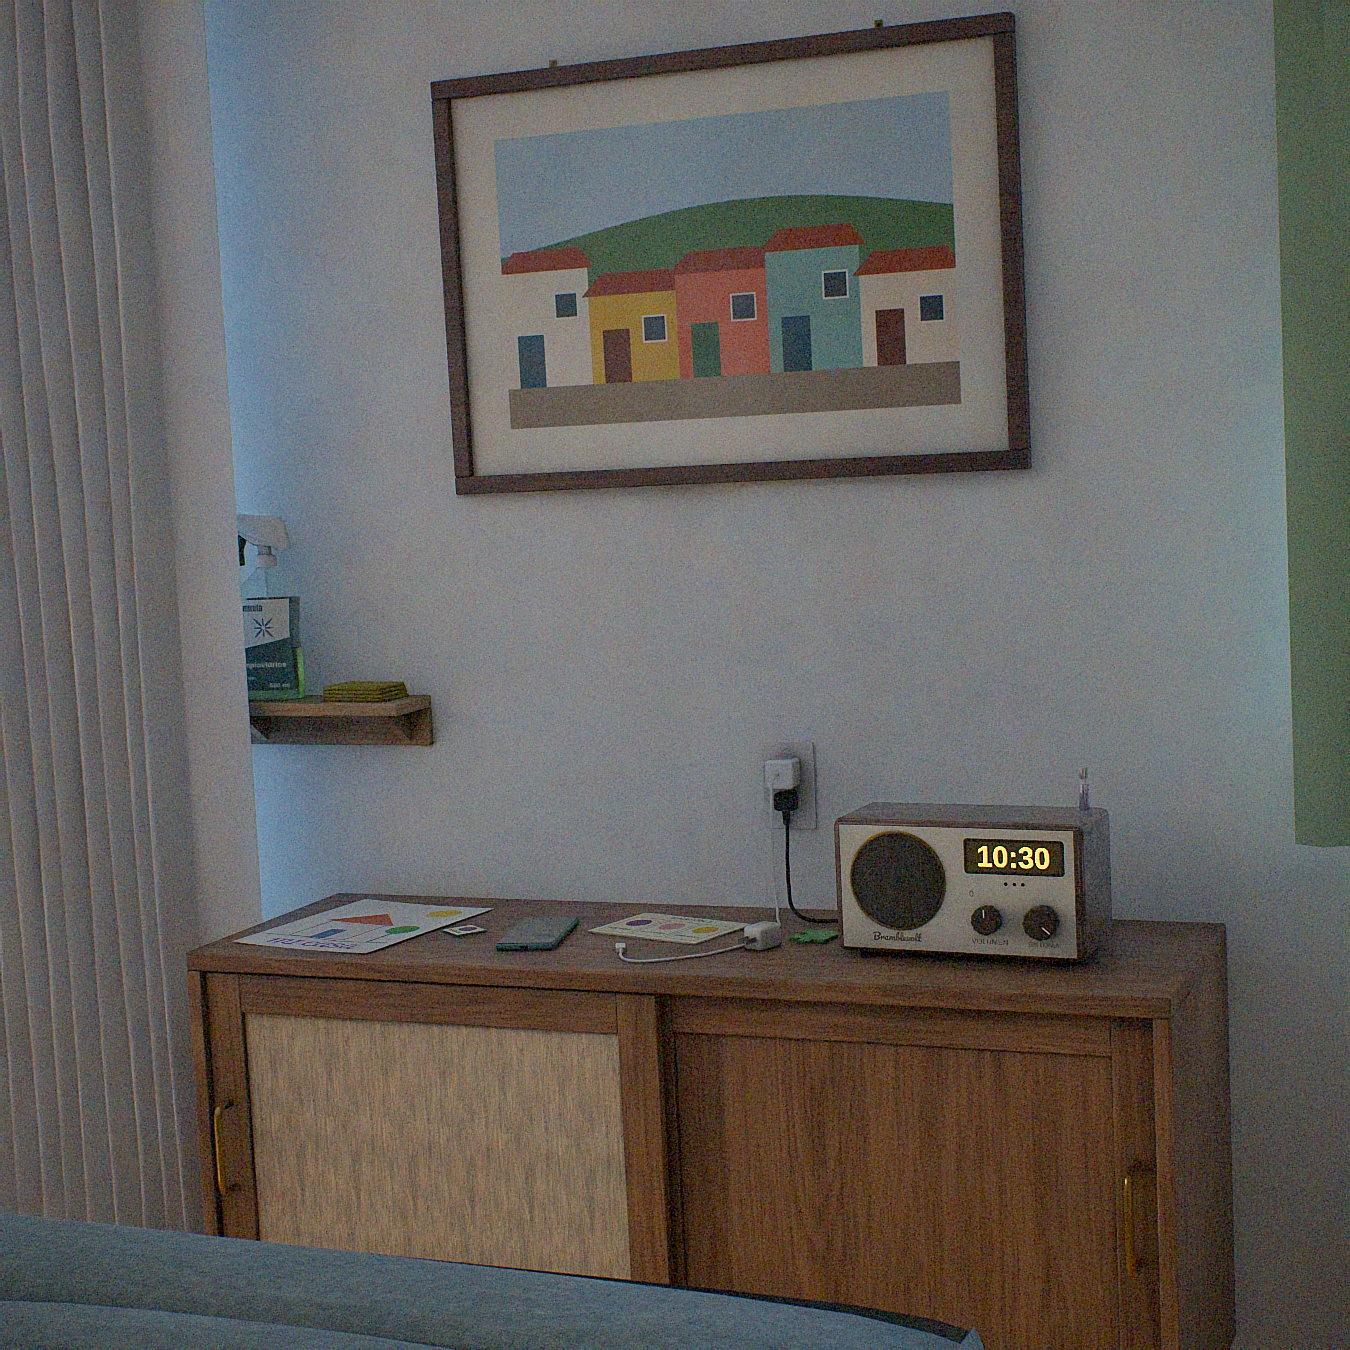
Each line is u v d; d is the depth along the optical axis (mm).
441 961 2809
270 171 3210
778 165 2922
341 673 3259
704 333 2985
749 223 2945
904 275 2877
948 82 2829
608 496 3075
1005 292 2821
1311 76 2558
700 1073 2725
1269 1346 2871
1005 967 2639
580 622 3111
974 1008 2550
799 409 2949
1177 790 2836
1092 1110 2551
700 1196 2743
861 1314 1424
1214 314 2754
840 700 2986
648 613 3072
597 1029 2737
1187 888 2845
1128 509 2819
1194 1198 2596
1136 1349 2557
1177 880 2848
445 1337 1369
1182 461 2788
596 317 3039
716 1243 2742
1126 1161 2537
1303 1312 2851
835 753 2996
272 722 3297
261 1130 2939
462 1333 1370
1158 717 2834
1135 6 2748
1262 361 2740
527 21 3041
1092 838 2632
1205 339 2762
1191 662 2811
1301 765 2648
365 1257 1499
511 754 3173
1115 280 2793
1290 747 2779
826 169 2899
